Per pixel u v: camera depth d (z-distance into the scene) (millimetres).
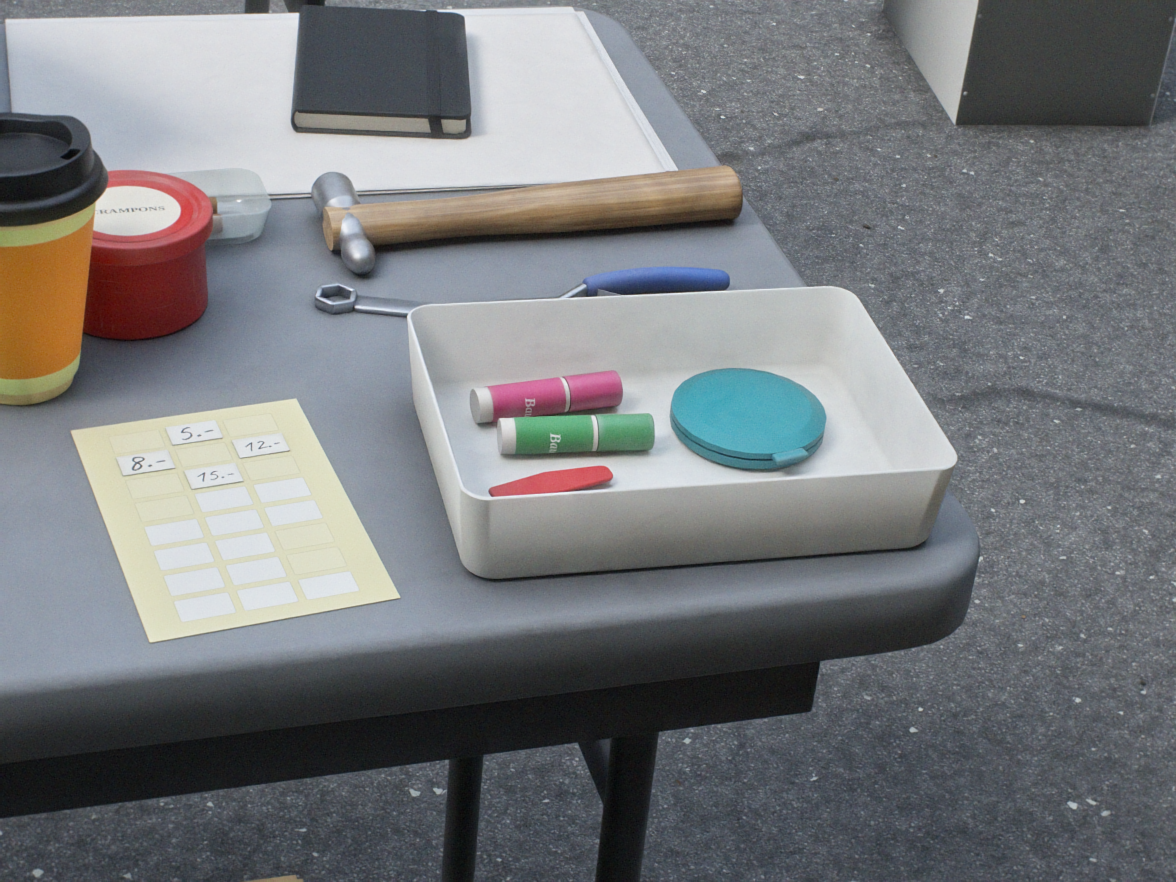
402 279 1105
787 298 1040
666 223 1169
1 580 883
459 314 1003
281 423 990
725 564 932
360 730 948
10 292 942
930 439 955
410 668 882
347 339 1054
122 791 929
